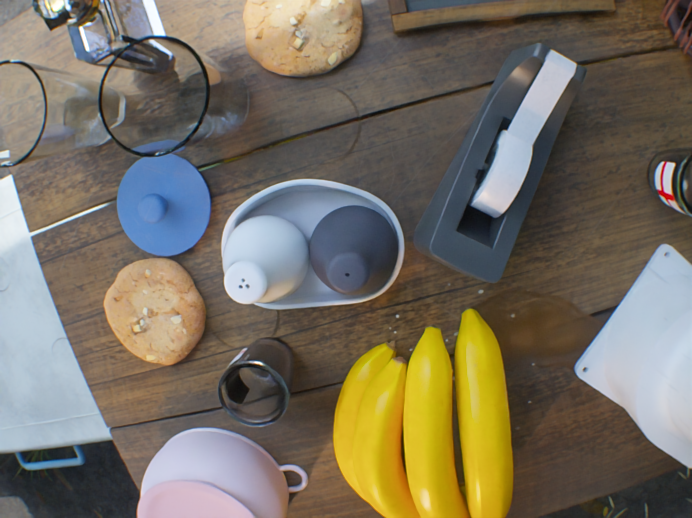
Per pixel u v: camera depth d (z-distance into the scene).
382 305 0.414
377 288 0.399
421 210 0.394
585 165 0.376
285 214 0.398
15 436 0.724
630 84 0.358
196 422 0.452
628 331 0.369
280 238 0.357
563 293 0.401
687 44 0.333
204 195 0.393
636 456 0.433
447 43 0.363
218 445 0.423
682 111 0.358
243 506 0.386
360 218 0.354
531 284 0.401
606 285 0.397
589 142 0.372
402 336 0.419
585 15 0.348
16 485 1.630
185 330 0.418
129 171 0.392
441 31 0.361
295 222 0.399
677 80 0.353
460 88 0.371
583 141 0.372
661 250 0.381
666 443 0.346
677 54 0.347
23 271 0.652
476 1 0.347
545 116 0.321
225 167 0.397
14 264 0.651
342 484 0.457
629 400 0.354
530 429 0.431
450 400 0.353
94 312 0.434
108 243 0.418
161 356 0.426
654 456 0.432
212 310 0.425
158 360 0.428
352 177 0.392
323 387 0.437
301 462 0.454
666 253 0.387
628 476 0.439
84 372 0.450
